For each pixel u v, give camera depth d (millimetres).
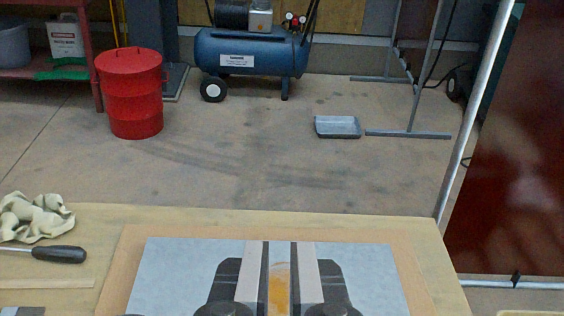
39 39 3175
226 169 2327
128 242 961
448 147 2612
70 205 1049
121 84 2292
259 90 3059
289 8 3031
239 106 2867
